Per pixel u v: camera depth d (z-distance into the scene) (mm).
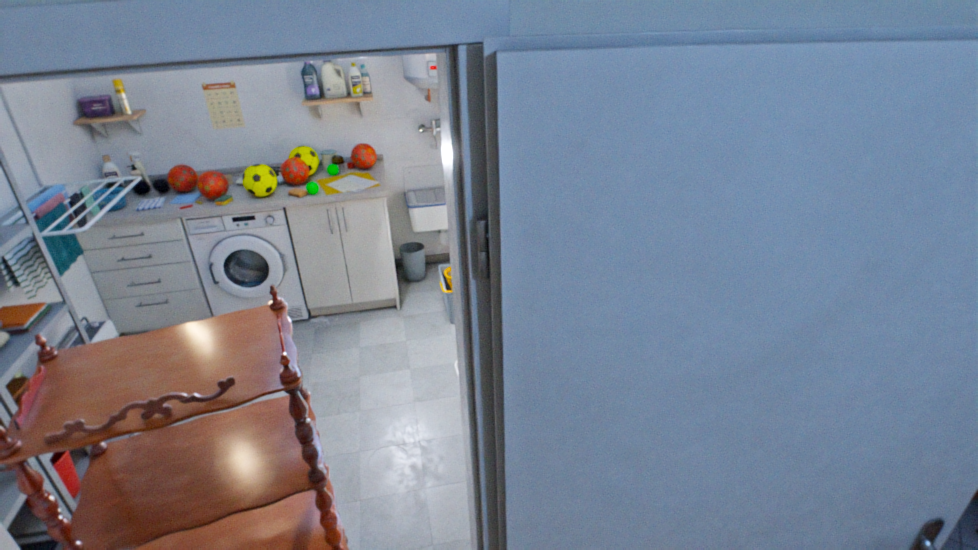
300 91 3694
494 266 750
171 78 3496
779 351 823
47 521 1237
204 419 1731
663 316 777
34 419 1236
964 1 765
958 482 1013
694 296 764
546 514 972
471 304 823
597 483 941
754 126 650
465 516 2397
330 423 2921
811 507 1016
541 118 630
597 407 854
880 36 633
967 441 957
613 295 754
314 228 3475
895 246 745
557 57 598
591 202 685
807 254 742
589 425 872
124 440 1655
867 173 689
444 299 3884
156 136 3641
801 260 746
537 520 979
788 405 880
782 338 811
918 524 1069
